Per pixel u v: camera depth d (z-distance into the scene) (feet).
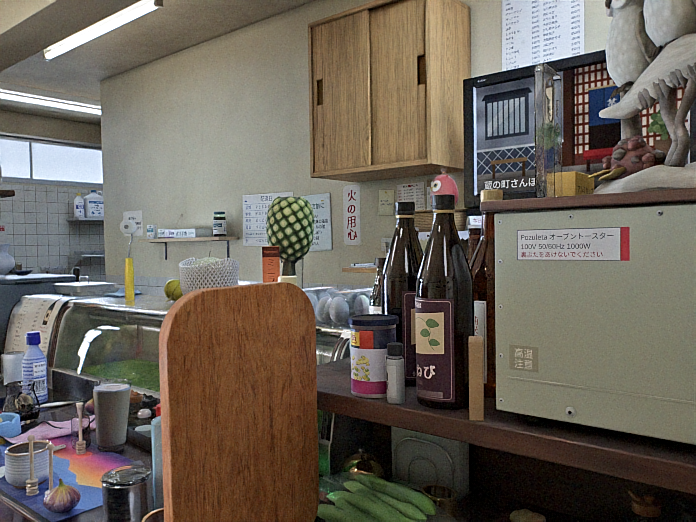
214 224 11.464
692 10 2.246
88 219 18.773
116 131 14.311
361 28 8.137
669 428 1.993
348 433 3.923
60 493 3.289
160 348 2.370
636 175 2.381
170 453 2.358
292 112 10.508
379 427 4.015
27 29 5.054
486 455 3.512
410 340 3.010
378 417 2.739
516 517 3.081
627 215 2.053
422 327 2.632
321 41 8.611
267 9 10.412
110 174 14.562
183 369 2.386
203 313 2.450
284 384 2.789
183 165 12.631
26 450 3.862
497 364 2.384
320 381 3.184
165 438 2.377
